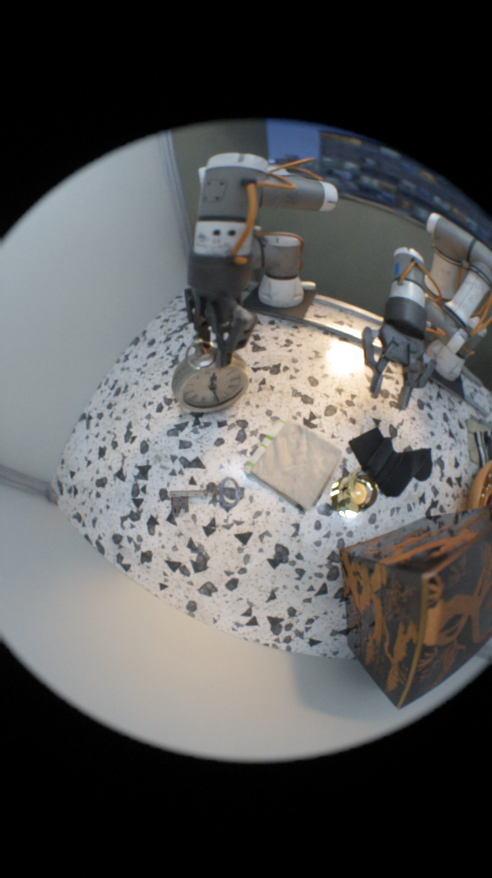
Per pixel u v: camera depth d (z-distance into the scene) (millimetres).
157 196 235
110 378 489
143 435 421
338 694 114
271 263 389
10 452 240
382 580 170
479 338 256
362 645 183
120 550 335
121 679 68
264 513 358
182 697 81
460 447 372
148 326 555
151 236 347
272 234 319
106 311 390
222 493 366
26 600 70
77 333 340
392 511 342
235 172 68
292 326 512
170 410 438
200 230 134
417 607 100
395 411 414
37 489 324
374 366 271
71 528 330
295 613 288
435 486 348
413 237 459
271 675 169
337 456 380
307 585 307
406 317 217
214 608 297
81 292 284
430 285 282
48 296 204
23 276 106
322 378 448
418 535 221
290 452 385
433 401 420
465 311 190
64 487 384
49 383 318
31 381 263
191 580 317
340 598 292
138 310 492
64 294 243
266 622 284
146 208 249
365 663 154
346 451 389
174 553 336
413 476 348
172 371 476
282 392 439
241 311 214
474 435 368
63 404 383
